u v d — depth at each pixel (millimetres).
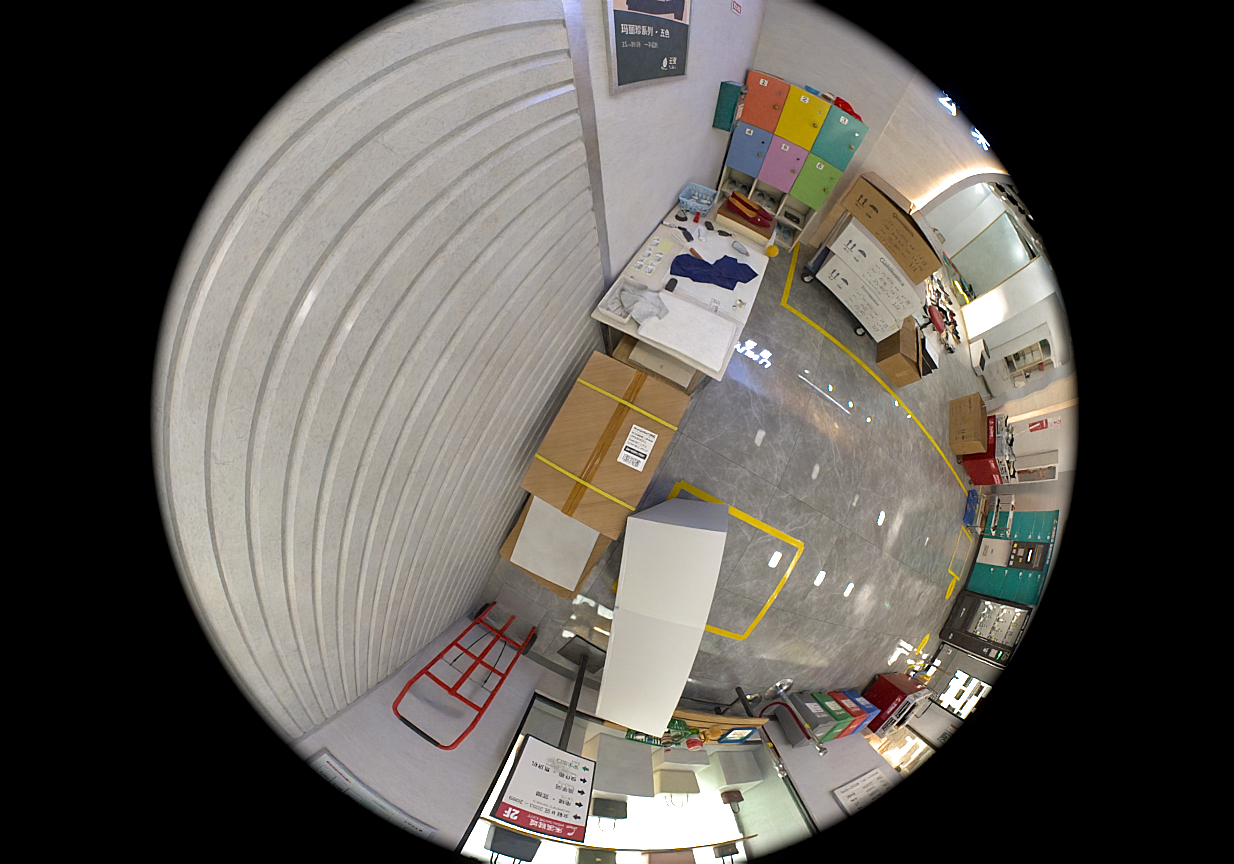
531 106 211
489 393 671
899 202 583
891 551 1325
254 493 108
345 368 244
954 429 1344
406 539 538
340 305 194
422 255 278
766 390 1650
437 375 452
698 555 759
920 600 1101
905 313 1032
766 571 1435
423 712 460
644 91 333
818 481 1518
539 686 1076
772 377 1663
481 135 202
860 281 1234
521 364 744
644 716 635
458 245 327
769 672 1240
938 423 1472
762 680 1227
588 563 1327
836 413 1591
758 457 1578
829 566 1388
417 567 620
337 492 284
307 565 206
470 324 469
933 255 564
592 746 817
